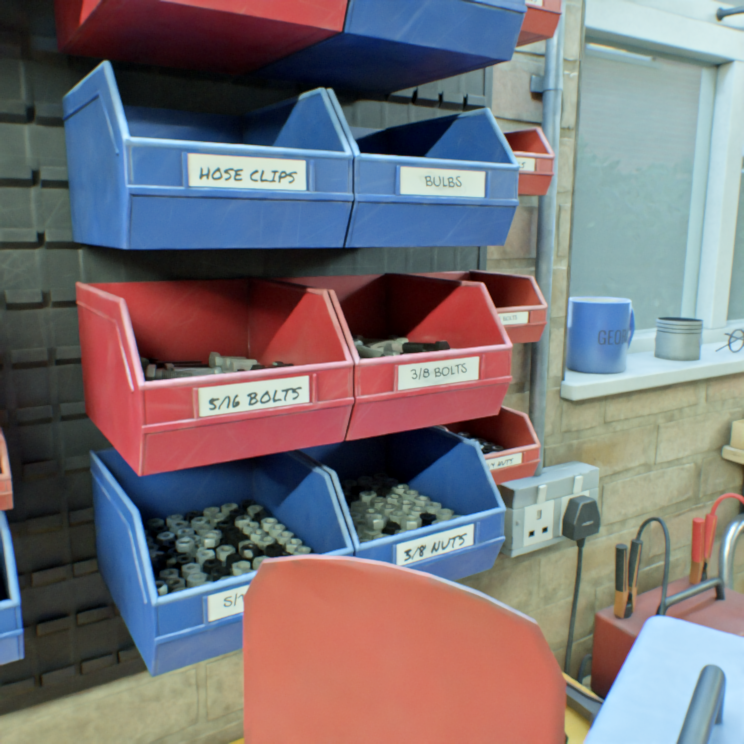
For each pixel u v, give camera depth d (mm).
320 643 141
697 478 1098
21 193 536
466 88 736
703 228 1207
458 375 543
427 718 134
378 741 140
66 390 577
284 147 543
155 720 677
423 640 131
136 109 560
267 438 474
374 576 133
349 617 137
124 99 564
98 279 576
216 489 650
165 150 402
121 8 418
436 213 512
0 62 516
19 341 552
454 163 508
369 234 493
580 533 870
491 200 531
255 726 149
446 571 580
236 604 474
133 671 647
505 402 852
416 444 693
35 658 598
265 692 146
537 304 686
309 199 453
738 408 1125
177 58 543
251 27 455
